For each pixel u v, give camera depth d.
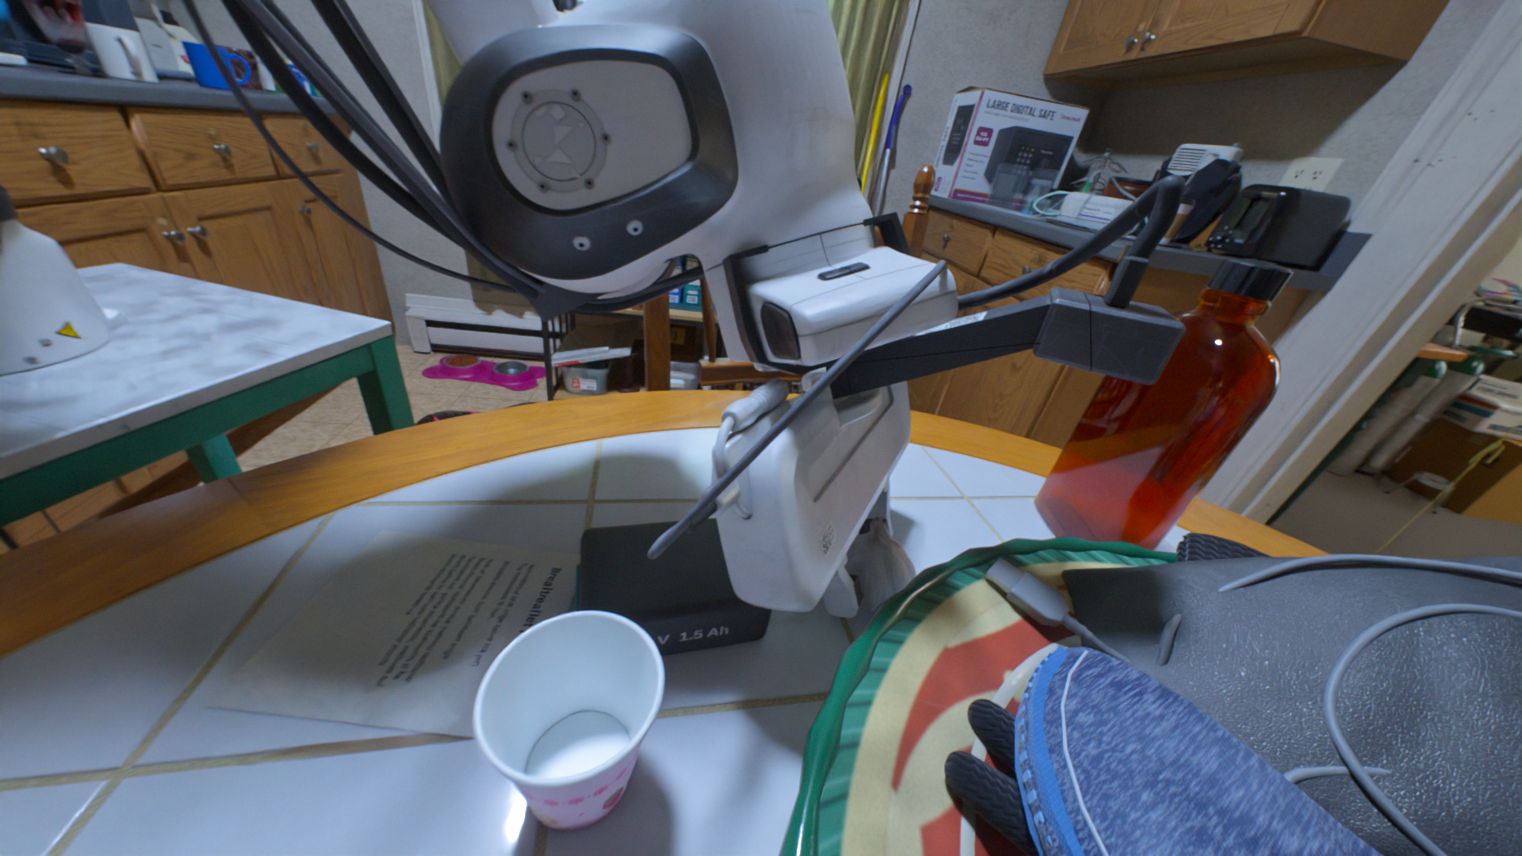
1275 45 1.220
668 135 0.176
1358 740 0.159
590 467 0.372
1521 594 0.176
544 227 0.178
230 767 0.184
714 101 0.182
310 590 0.251
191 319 0.510
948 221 1.877
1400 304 1.090
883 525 0.283
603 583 0.237
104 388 0.389
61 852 0.159
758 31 0.185
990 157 1.775
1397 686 0.164
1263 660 0.181
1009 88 1.870
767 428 0.206
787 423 0.130
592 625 0.195
